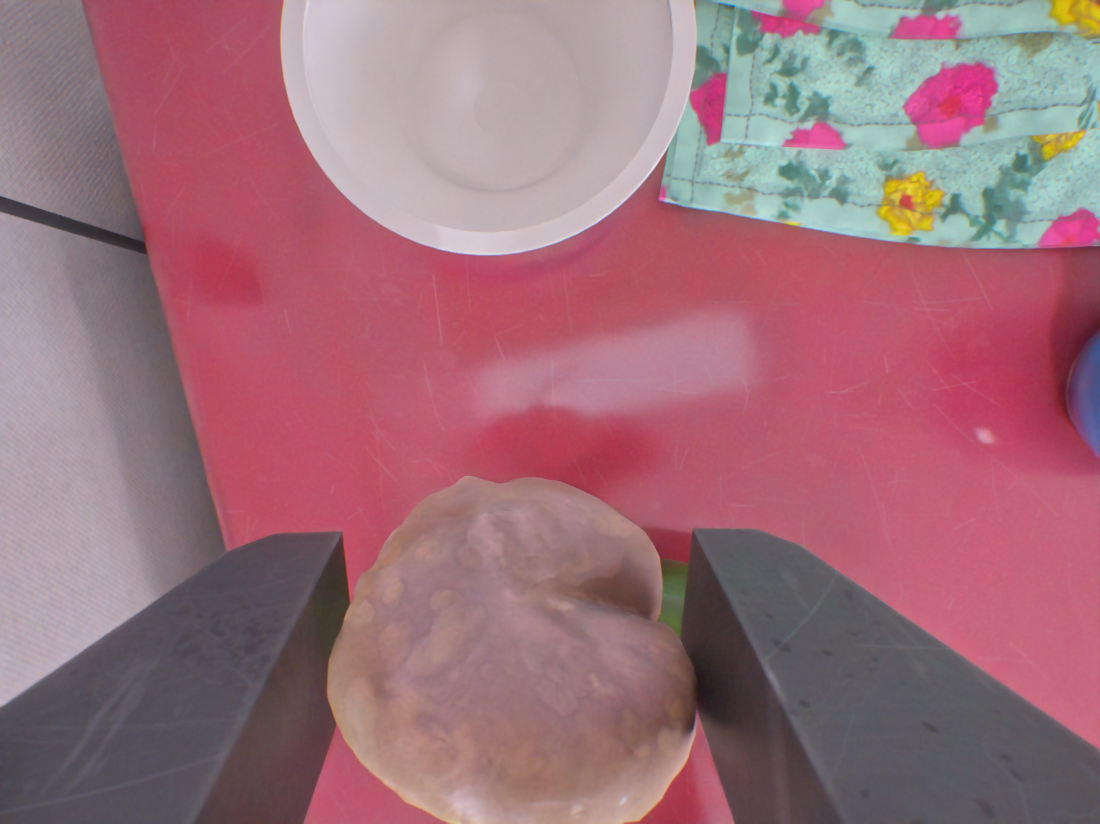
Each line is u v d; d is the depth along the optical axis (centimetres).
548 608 8.9
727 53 23.4
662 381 25.4
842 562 25.7
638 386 25.5
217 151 25.3
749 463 25.5
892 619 7.8
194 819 5.2
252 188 25.4
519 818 7.5
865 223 23.7
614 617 9.5
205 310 25.9
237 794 6.0
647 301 25.2
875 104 23.0
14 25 28.9
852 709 6.4
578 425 25.7
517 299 25.4
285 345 25.9
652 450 25.7
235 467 26.4
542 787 7.5
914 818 5.3
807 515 25.6
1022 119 21.1
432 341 25.6
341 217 25.4
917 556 25.6
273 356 25.9
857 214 23.7
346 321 25.7
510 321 25.4
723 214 24.8
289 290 25.7
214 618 7.7
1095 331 24.6
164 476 32.4
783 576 8.6
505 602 8.6
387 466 26.1
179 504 33.1
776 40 22.9
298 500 26.4
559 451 25.8
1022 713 6.4
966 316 24.7
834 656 7.1
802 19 22.7
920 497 25.4
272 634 7.4
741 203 23.9
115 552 28.1
